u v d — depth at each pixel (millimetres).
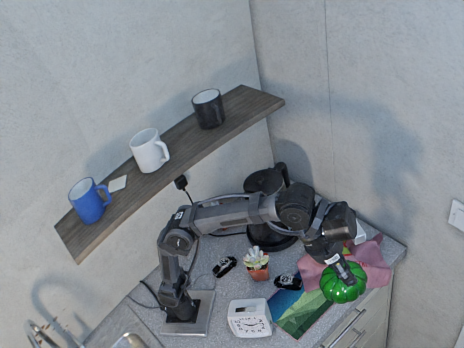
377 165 1139
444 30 680
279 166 1215
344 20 798
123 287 1200
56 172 760
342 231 807
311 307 1209
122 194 875
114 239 1067
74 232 821
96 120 778
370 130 1050
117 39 679
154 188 881
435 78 797
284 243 1304
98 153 848
